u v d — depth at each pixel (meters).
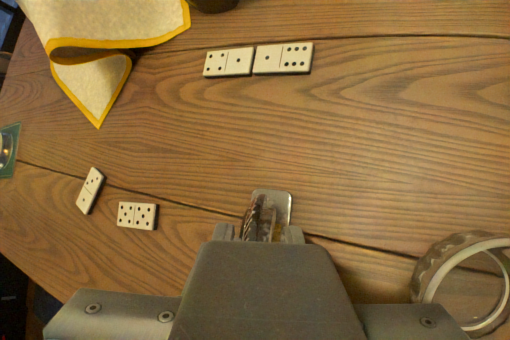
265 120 0.225
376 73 0.192
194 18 0.280
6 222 0.395
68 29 0.222
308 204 0.198
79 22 0.234
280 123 0.218
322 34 0.215
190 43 0.276
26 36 0.484
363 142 0.189
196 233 0.236
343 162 0.193
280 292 0.051
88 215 0.302
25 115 0.418
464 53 0.168
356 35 0.204
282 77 0.224
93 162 0.313
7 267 1.908
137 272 0.258
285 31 0.230
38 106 0.401
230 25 0.257
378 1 0.199
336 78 0.205
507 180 0.148
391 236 0.172
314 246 0.068
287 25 0.230
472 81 0.164
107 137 0.309
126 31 0.276
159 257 0.249
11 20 1.694
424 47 0.180
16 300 1.973
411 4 0.188
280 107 0.221
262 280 0.054
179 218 0.246
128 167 0.285
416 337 0.066
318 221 0.194
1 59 1.267
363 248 0.180
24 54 0.470
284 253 0.064
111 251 0.277
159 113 0.278
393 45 0.190
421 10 0.184
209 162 0.242
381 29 0.195
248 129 0.230
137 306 0.074
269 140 0.220
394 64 0.188
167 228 0.250
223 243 0.068
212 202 0.234
